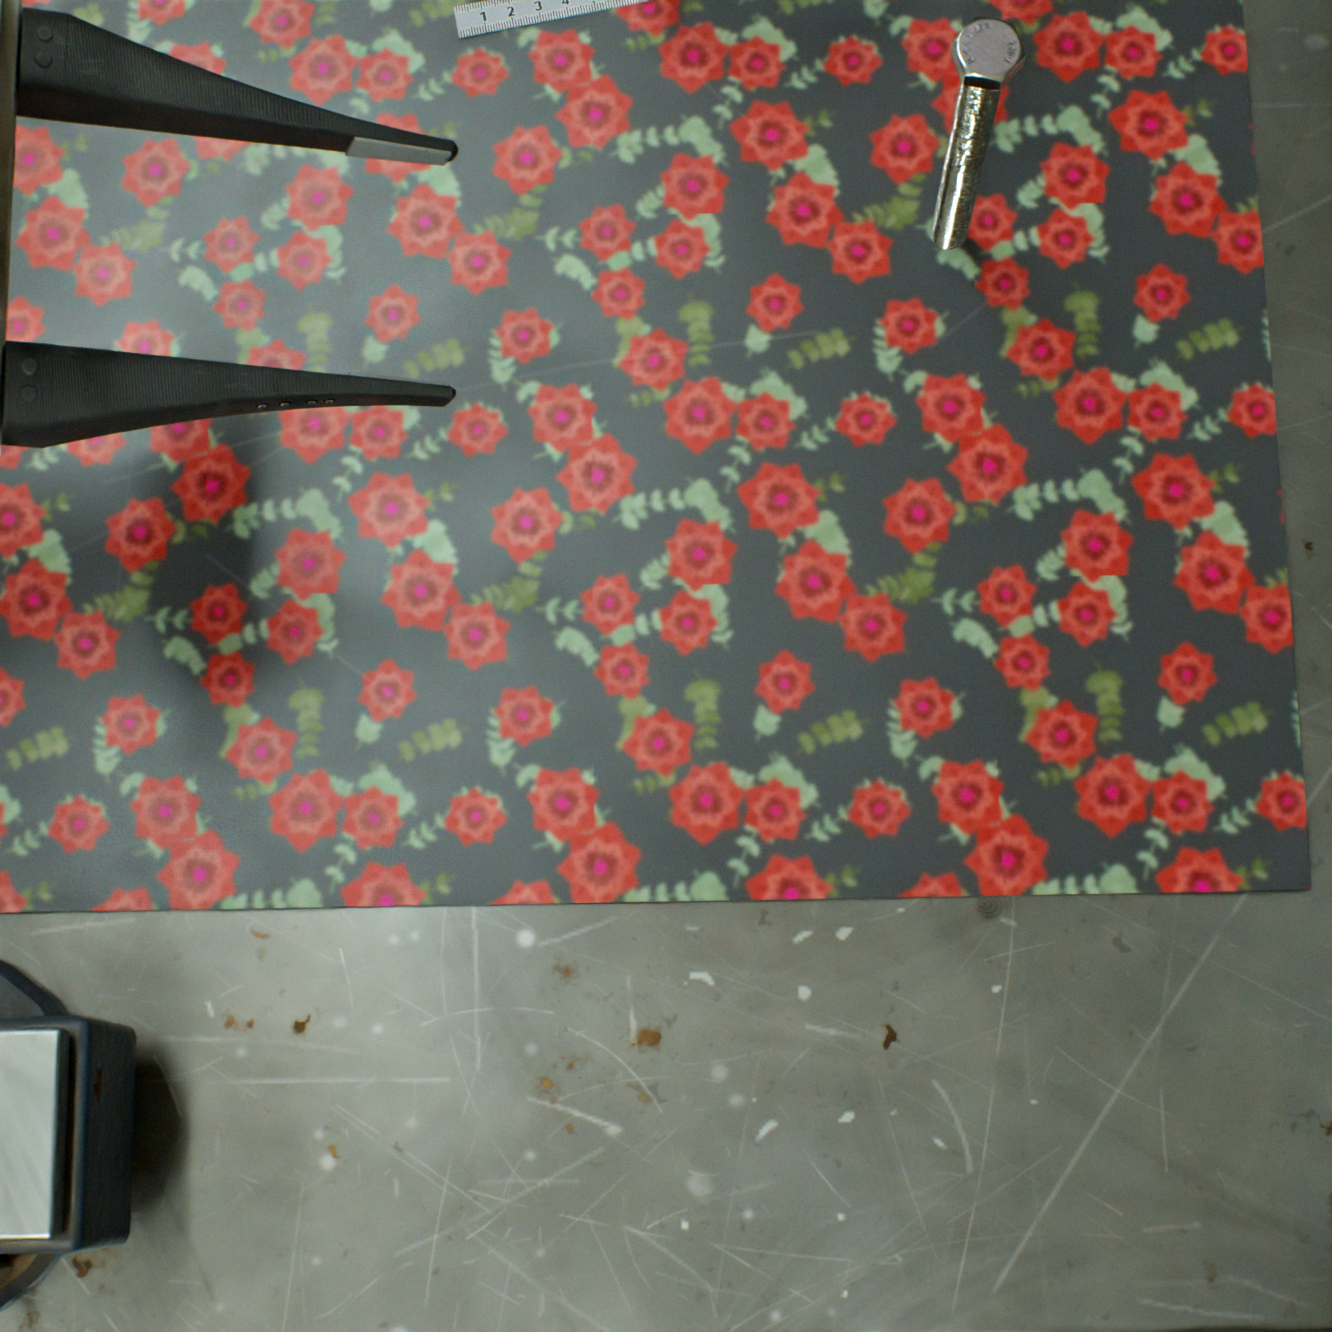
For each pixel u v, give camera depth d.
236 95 0.628
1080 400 0.752
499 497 0.752
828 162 0.774
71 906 0.728
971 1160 0.702
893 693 0.733
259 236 0.776
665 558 0.745
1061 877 0.718
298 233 0.775
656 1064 0.712
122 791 0.735
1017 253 0.764
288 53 0.790
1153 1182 0.698
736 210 0.771
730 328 0.762
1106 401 0.751
